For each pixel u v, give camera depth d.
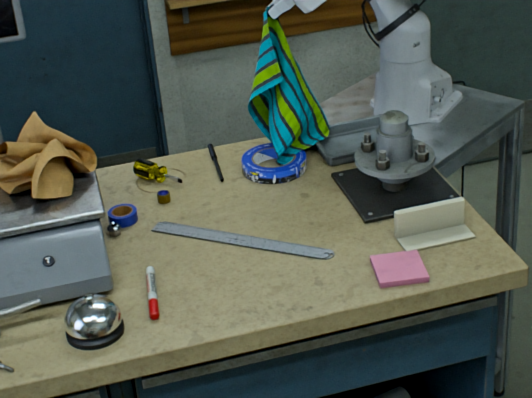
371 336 1.457
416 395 1.933
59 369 1.307
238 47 3.323
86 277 1.430
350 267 1.472
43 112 3.320
